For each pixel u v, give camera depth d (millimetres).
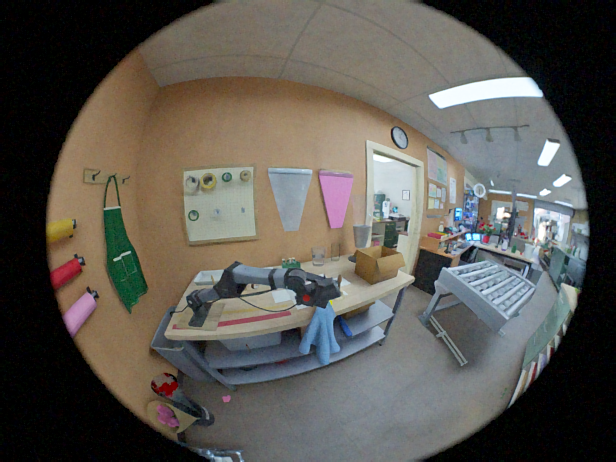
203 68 433
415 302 1751
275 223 1137
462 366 564
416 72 544
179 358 458
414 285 2159
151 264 756
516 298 482
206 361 489
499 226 5274
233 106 772
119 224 422
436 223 2220
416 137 1613
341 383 763
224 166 866
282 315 631
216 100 695
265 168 1012
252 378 651
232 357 601
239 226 1007
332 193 1250
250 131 892
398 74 640
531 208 2647
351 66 655
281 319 603
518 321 582
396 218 4053
